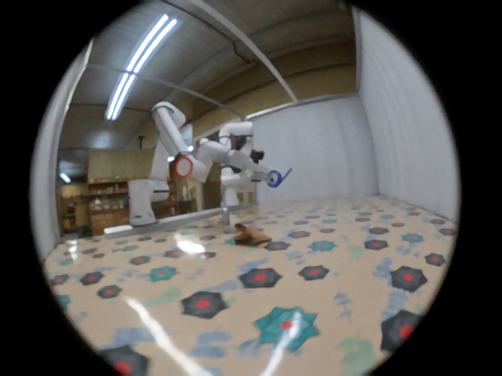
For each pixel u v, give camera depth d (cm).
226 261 31.3
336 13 65.5
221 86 254.9
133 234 57.4
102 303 11.3
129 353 5.5
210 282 22.8
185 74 215.0
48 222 21.7
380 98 55.5
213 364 7.1
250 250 36.7
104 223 228.9
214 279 23.8
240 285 21.6
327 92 155.7
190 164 55.5
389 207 50.4
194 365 6.7
